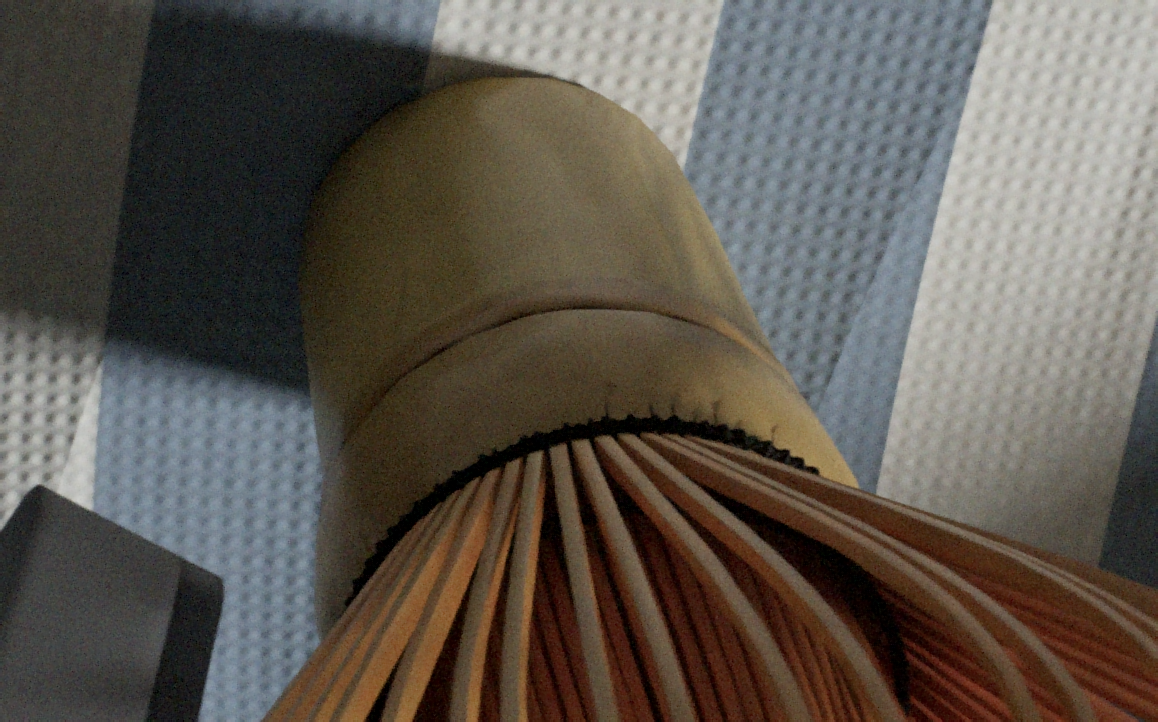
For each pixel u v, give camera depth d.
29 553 0.075
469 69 0.154
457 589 0.092
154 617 0.076
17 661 0.071
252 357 0.161
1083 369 0.171
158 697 0.074
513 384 0.118
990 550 0.079
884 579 0.076
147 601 0.077
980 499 0.175
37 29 0.148
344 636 0.095
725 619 0.104
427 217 0.139
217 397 0.162
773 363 0.130
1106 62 0.160
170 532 0.166
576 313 0.123
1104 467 0.175
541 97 0.151
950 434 0.172
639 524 0.111
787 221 0.162
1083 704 0.066
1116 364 0.171
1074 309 0.169
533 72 0.155
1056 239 0.166
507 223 0.135
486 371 0.120
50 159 0.152
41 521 0.077
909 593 0.074
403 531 0.115
